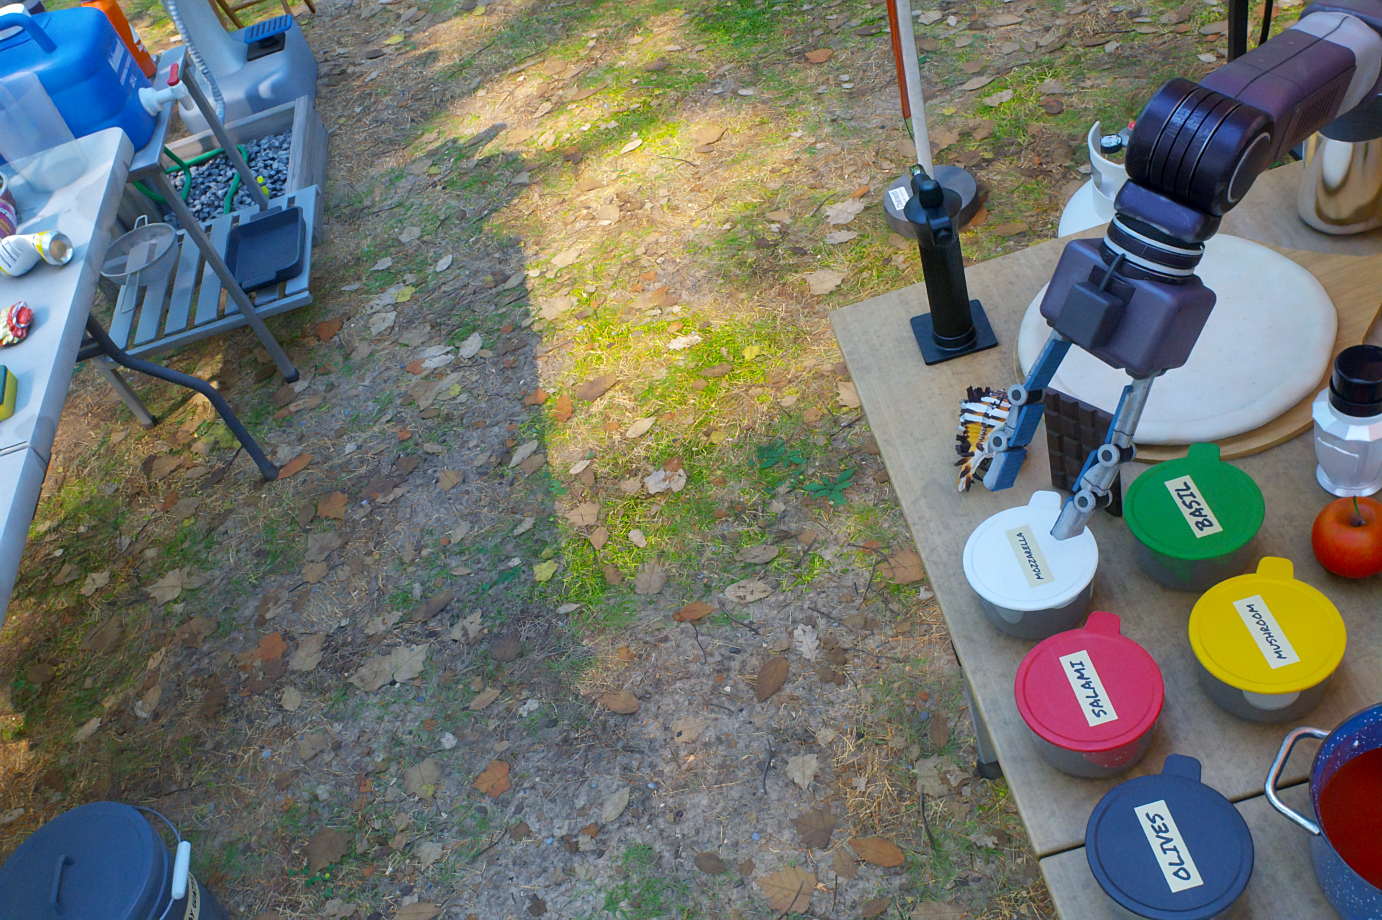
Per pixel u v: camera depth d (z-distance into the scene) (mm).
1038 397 974
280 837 2193
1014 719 1009
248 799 2264
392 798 2185
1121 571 1074
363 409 2921
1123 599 1055
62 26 2552
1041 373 954
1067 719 934
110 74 2573
